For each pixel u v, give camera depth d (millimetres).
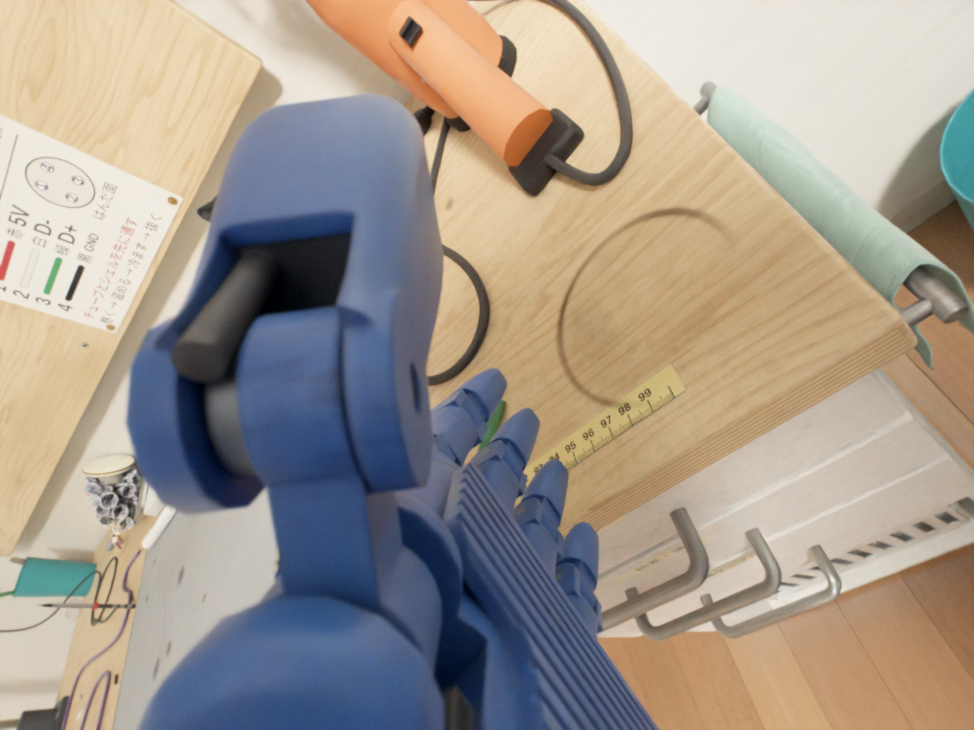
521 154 299
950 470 320
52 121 436
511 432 170
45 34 392
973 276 743
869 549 621
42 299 556
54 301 561
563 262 269
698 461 199
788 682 758
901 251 267
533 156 296
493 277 310
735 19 521
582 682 62
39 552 986
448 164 399
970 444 692
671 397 199
